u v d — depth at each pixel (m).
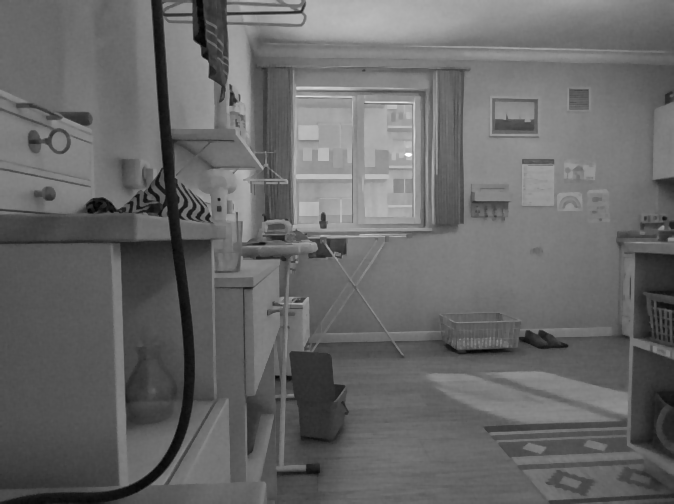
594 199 3.941
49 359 0.339
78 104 0.907
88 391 0.342
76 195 0.515
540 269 3.941
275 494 1.402
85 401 0.342
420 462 1.794
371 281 3.859
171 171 0.274
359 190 3.894
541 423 2.143
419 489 1.601
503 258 3.917
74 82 0.892
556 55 3.841
